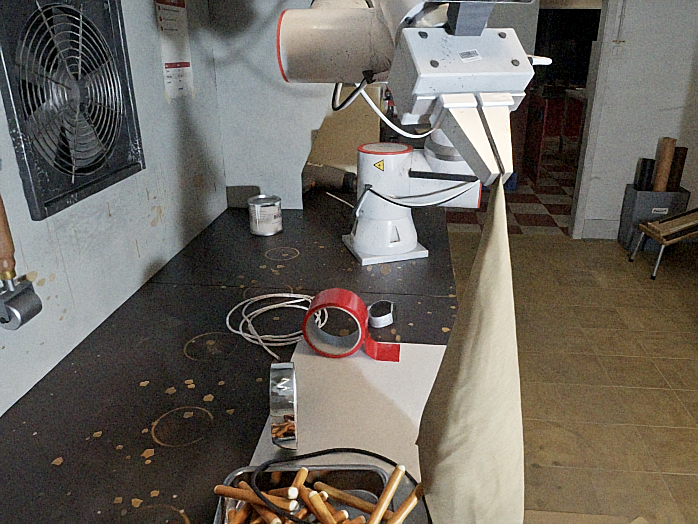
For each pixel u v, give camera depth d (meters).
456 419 0.421
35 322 0.720
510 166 0.373
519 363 2.322
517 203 4.523
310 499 0.470
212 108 1.328
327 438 0.623
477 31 0.393
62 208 0.744
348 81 0.582
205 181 1.304
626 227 3.505
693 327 2.585
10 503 0.534
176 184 1.144
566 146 6.837
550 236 3.780
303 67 0.569
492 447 0.414
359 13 0.547
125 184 0.938
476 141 0.377
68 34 0.797
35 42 0.779
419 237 1.245
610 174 3.530
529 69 0.396
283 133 1.373
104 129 0.907
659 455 1.794
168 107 1.090
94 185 0.819
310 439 0.621
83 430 0.638
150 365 0.767
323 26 0.548
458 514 0.440
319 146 1.676
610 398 2.087
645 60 3.230
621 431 1.910
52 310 0.755
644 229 3.201
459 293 2.958
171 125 1.107
